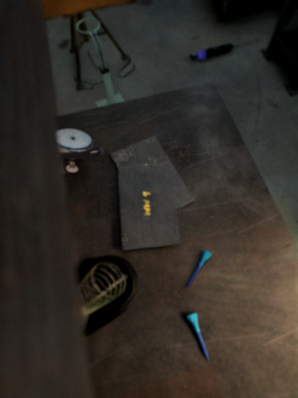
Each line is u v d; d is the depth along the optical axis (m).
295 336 0.448
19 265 0.092
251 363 0.435
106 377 0.439
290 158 1.615
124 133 0.653
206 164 0.602
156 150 0.614
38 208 0.106
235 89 1.879
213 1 2.338
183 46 2.106
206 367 0.437
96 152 0.634
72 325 0.109
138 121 0.666
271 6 2.262
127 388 0.431
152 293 0.492
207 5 2.318
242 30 2.148
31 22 0.173
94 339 0.464
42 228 0.102
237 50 2.051
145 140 0.628
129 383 0.434
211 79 1.934
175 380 0.432
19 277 0.091
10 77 0.132
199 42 2.116
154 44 2.137
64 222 0.136
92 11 1.725
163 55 2.074
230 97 1.850
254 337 0.451
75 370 0.100
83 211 0.570
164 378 0.434
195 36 2.150
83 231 0.551
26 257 0.093
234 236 0.528
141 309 0.481
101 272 0.502
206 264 0.508
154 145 0.620
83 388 0.103
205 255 0.499
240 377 0.428
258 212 0.546
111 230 0.548
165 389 0.427
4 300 0.083
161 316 0.474
